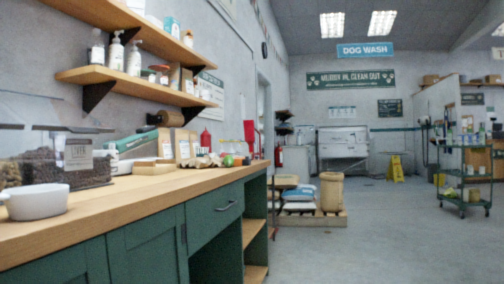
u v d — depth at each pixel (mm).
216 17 2814
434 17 5895
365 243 2605
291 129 6326
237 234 1439
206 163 1390
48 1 921
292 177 3590
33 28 902
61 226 395
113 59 1162
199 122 2407
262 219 2057
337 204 3318
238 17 3575
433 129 6146
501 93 6979
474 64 7195
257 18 4652
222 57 2978
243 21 3803
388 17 6270
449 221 2976
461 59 7300
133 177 1048
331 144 7602
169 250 739
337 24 6766
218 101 2802
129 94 1463
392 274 1895
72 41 1101
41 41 944
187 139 1720
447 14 5686
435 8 5537
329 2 5790
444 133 5386
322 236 2922
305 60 8482
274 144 5776
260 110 8819
